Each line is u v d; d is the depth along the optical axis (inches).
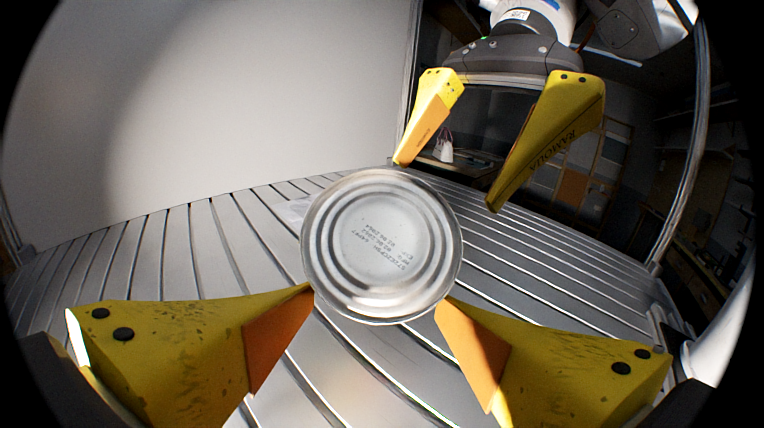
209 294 8.38
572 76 2.82
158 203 14.26
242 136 18.71
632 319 7.14
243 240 12.92
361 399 5.58
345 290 3.26
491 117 121.41
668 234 9.79
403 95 32.25
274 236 13.88
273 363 2.12
